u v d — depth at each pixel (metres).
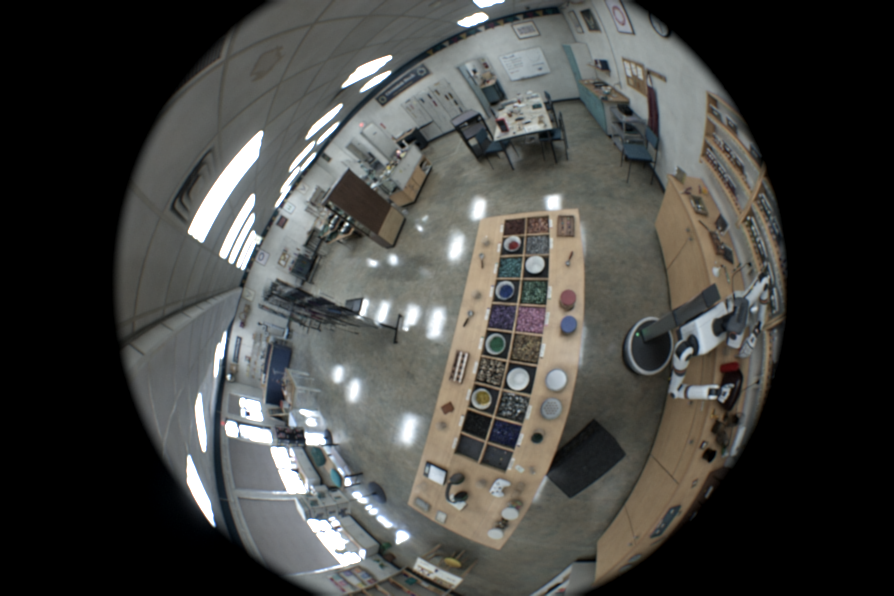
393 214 4.008
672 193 0.844
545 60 2.278
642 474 0.527
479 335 1.354
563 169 2.546
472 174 3.739
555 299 1.160
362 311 3.842
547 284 1.265
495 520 0.628
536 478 0.711
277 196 4.593
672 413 0.606
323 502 1.091
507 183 3.084
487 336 1.358
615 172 1.980
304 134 2.362
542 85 3.082
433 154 5.359
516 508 0.618
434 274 3.119
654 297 1.299
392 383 2.695
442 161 4.767
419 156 4.409
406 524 1.385
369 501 1.836
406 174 4.087
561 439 1.318
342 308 2.248
